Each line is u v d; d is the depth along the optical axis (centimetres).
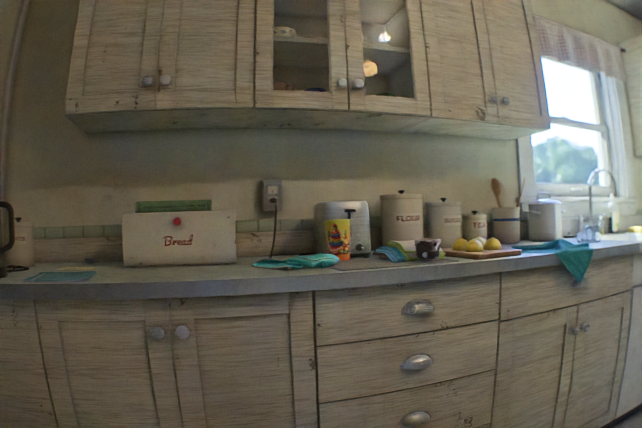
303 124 162.3
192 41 128.9
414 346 118.1
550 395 135.6
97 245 147.5
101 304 95.2
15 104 137.7
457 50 156.1
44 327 90.5
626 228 225.1
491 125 164.6
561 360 136.4
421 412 118.3
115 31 121.4
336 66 141.6
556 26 202.6
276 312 107.5
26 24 137.0
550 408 135.9
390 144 181.8
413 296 117.9
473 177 193.4
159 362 99.1
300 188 171.1
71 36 143.9
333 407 111.6
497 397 127.2
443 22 154.7
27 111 139.5
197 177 160.1
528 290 129.8
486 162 195.7
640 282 152.7
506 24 164.0
